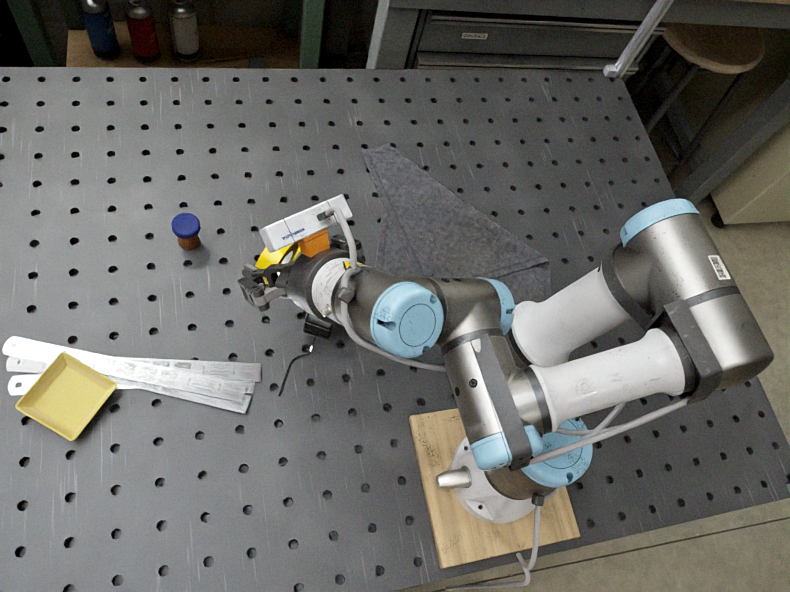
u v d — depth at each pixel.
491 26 1.255
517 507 0.773
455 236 1.018
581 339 0.661
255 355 0.866
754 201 1.968
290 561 0.760
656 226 0.573
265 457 0.808
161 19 1.765
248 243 0.941
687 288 0.548
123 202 0.928
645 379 0.535
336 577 0.774
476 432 0.532
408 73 1.172
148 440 0.788
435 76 1.183
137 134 0.986
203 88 1.054
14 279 0.843
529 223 1.073
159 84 1.039
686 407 0.975
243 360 0.859
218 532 0.758
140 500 0.755
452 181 1.078
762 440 0.978
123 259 0.888
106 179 0.939
